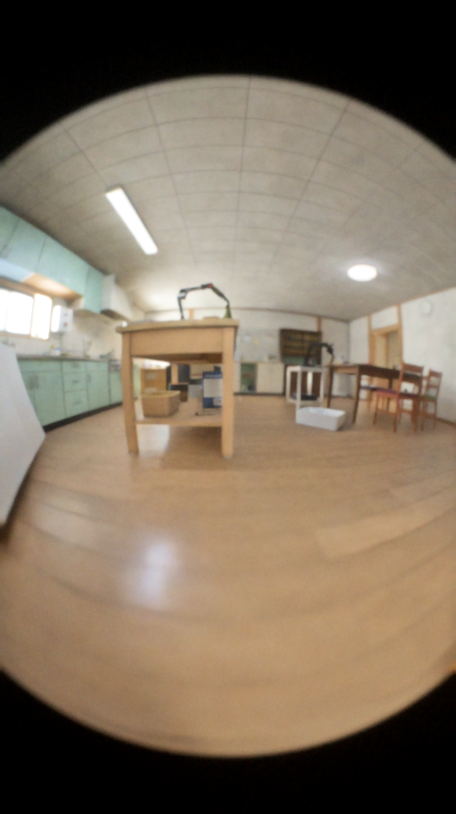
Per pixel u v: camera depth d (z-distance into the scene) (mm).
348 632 203
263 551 510
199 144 493
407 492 686
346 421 2255
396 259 1587
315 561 447
